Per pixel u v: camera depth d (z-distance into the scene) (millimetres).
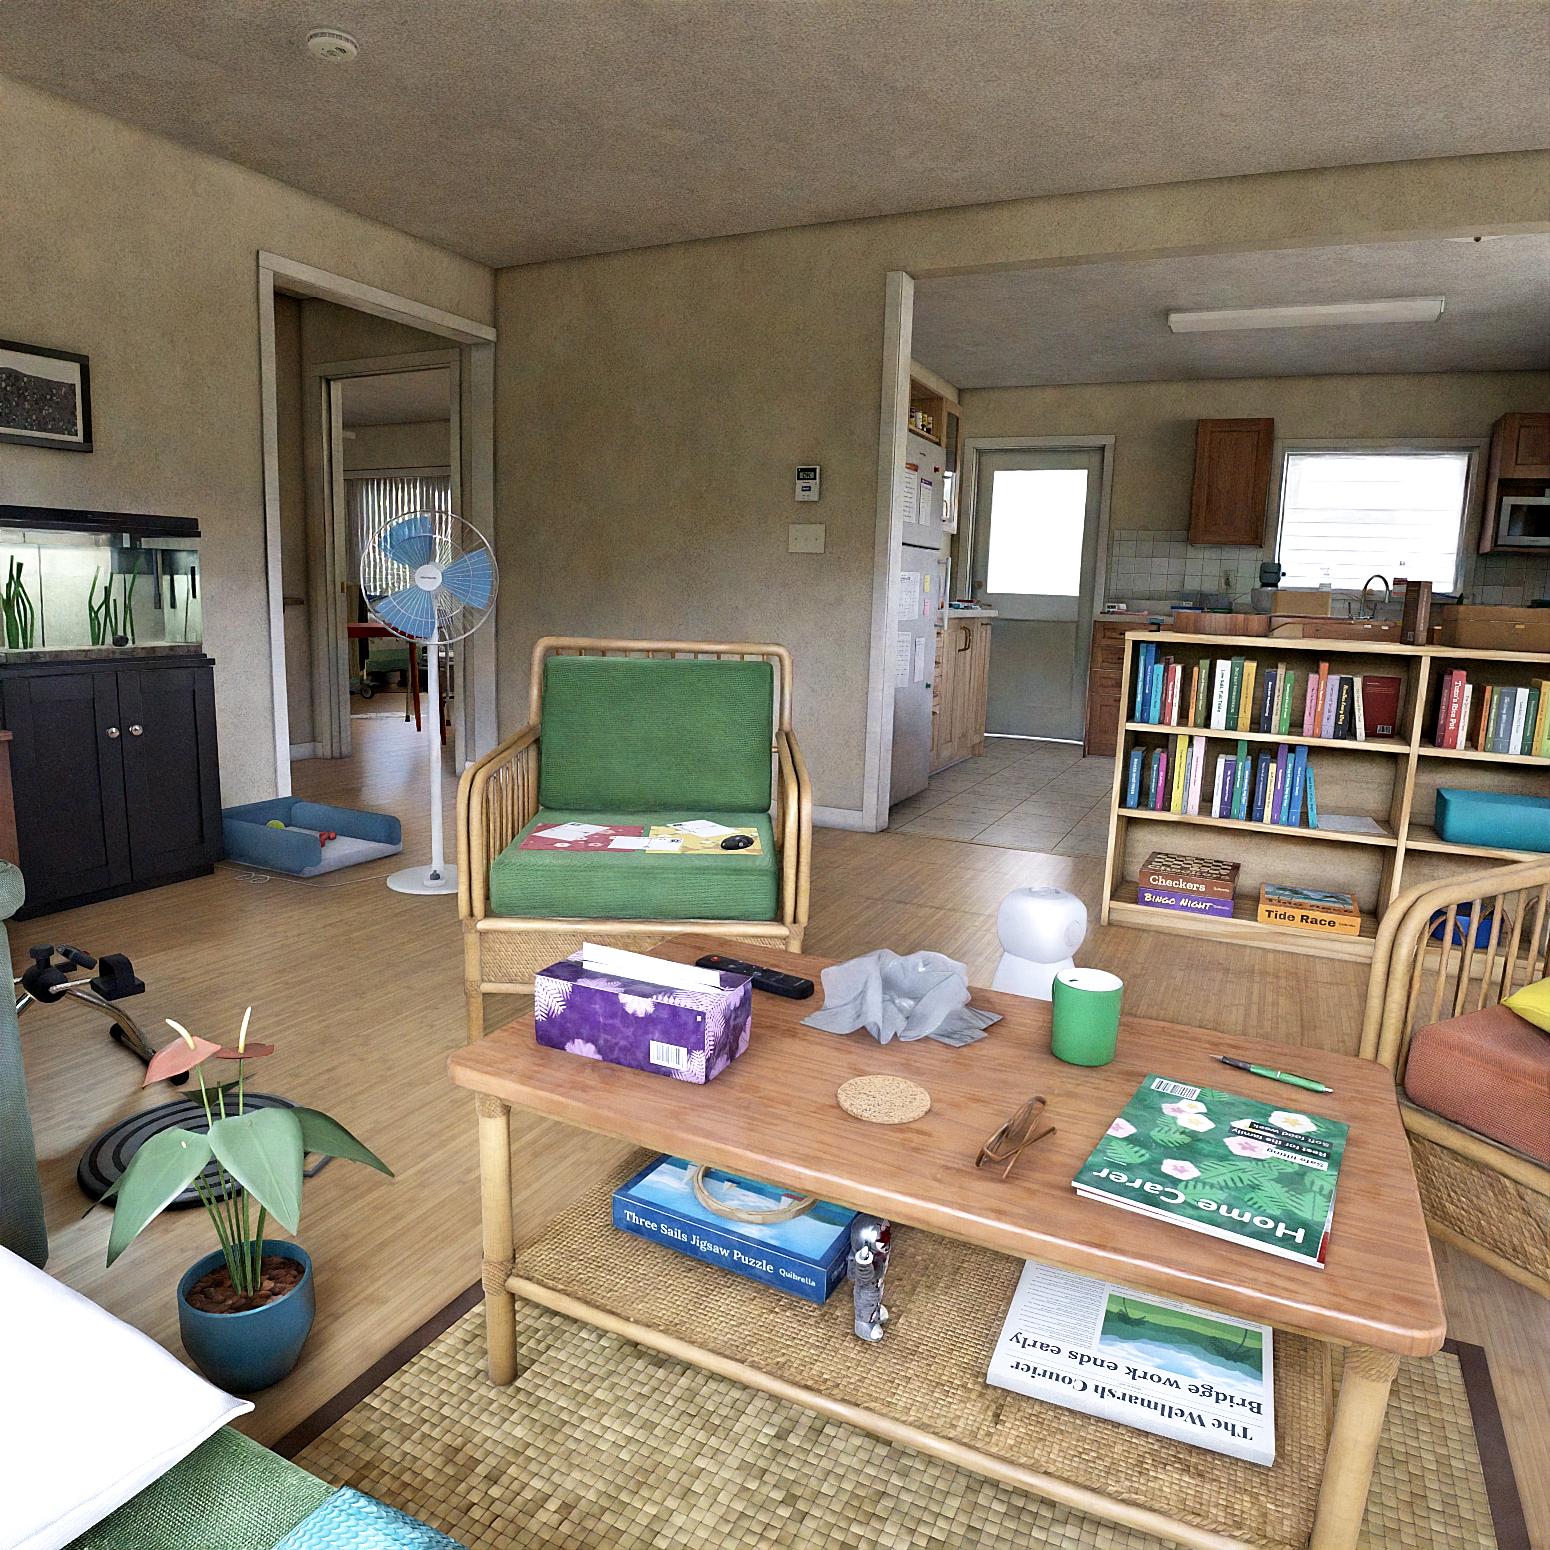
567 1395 1242
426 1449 1148
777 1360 1091
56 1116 1833
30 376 3014
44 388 3056
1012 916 2391
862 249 4009
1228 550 6640
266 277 3700
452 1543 592
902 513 4212
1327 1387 1076
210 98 3042
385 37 2695
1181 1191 934
